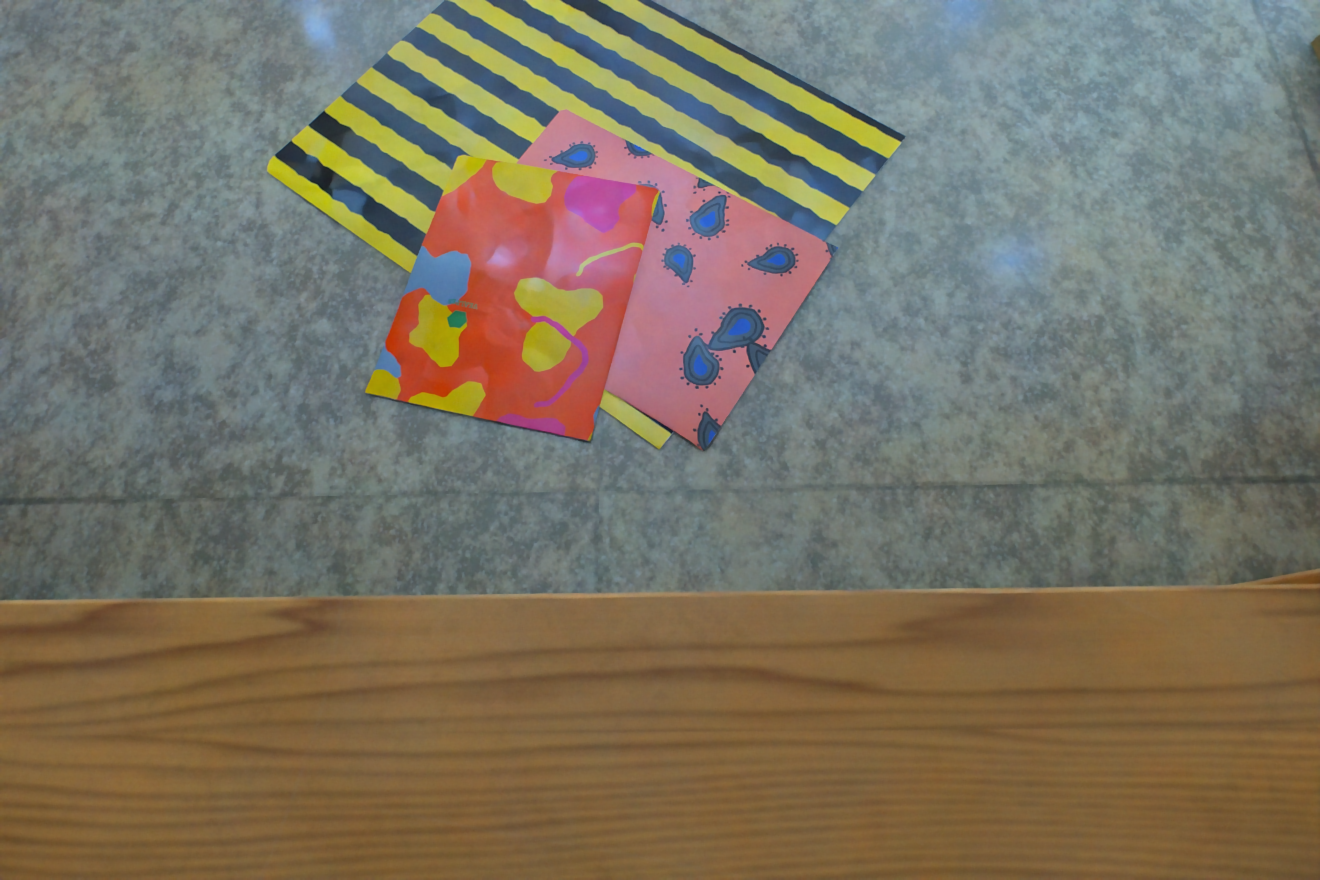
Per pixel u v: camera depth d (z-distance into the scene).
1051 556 0.395
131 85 0.531
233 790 0.188
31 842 0.186
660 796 0.184
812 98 0.503
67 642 0.202
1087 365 0.431
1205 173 0.473
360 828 0.184
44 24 0.555
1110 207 0.467
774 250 0.462
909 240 0.464
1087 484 0.408
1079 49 0.510
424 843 0.182
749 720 0.189
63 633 0.203
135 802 0.188
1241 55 0.503
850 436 0.422
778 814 0.181
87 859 0.184
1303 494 0.401
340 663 0.197
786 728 0.188
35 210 0.497
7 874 0.183
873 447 0.419
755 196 0.478
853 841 0.179
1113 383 0.427
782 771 0.185
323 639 0.200
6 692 0.198
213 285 0.472
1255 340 0.433
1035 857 0.176
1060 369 0.431
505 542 0.409
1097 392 0.426
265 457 0.431
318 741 0.191
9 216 0.496
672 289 0.456
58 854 0.184
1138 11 0.520
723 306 0.451
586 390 0.434
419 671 0.196
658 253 0.465
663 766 0.186
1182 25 0.514
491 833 0.182
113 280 0.476
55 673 0.199
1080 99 0.496
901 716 0.188
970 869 0.176
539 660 0.196
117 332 0.463
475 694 0.194
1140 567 0.392
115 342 0.461
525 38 0.531
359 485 0.423
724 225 0.470
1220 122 0.485
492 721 0.191
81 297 0.473
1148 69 0.502
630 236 0.468
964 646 0.193
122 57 0.541
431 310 0.457
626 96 0.510
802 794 0.183
